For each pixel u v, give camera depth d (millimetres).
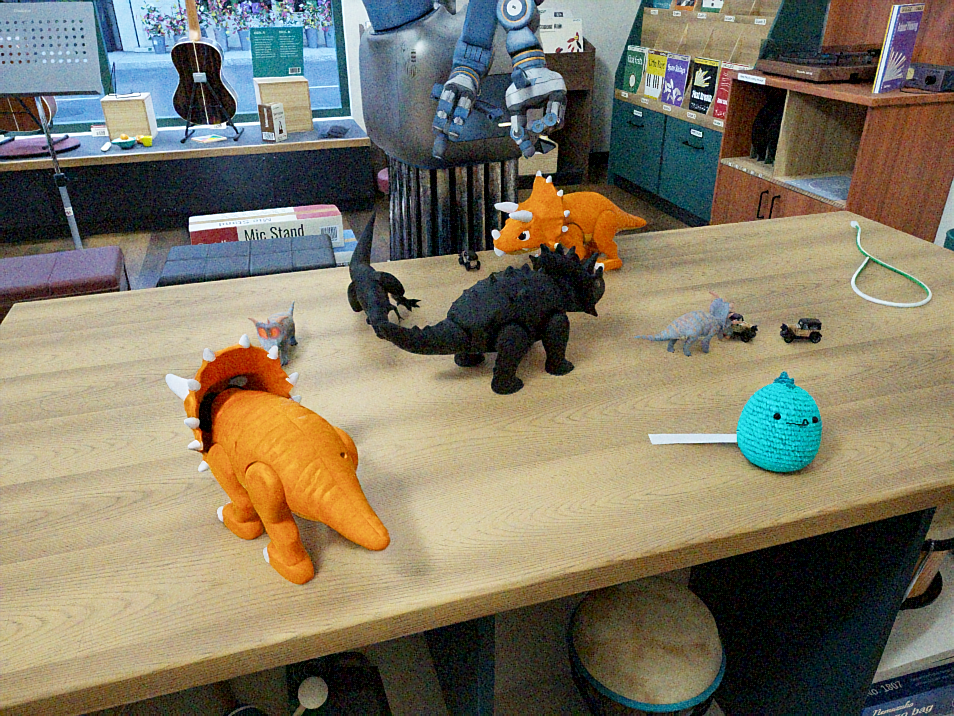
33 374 1000
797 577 1075
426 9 1470
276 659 608
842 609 992
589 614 1039
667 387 952
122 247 3997
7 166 3873
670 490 764
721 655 1014
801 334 1056
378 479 785
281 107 4260
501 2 1248
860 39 3314
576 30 4698
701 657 972
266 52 4404
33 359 1039
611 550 685
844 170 3386
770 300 1199
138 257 3853
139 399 938
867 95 2734
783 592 1113
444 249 1674
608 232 1287
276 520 636
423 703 991
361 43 1618
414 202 1654
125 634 604
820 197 3015
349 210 4563
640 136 4545
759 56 3503
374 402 926
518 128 1293
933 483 771
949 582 1137
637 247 1435
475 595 643
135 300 1225
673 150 4209
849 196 2865
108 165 4021
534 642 1342
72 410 916
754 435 770
